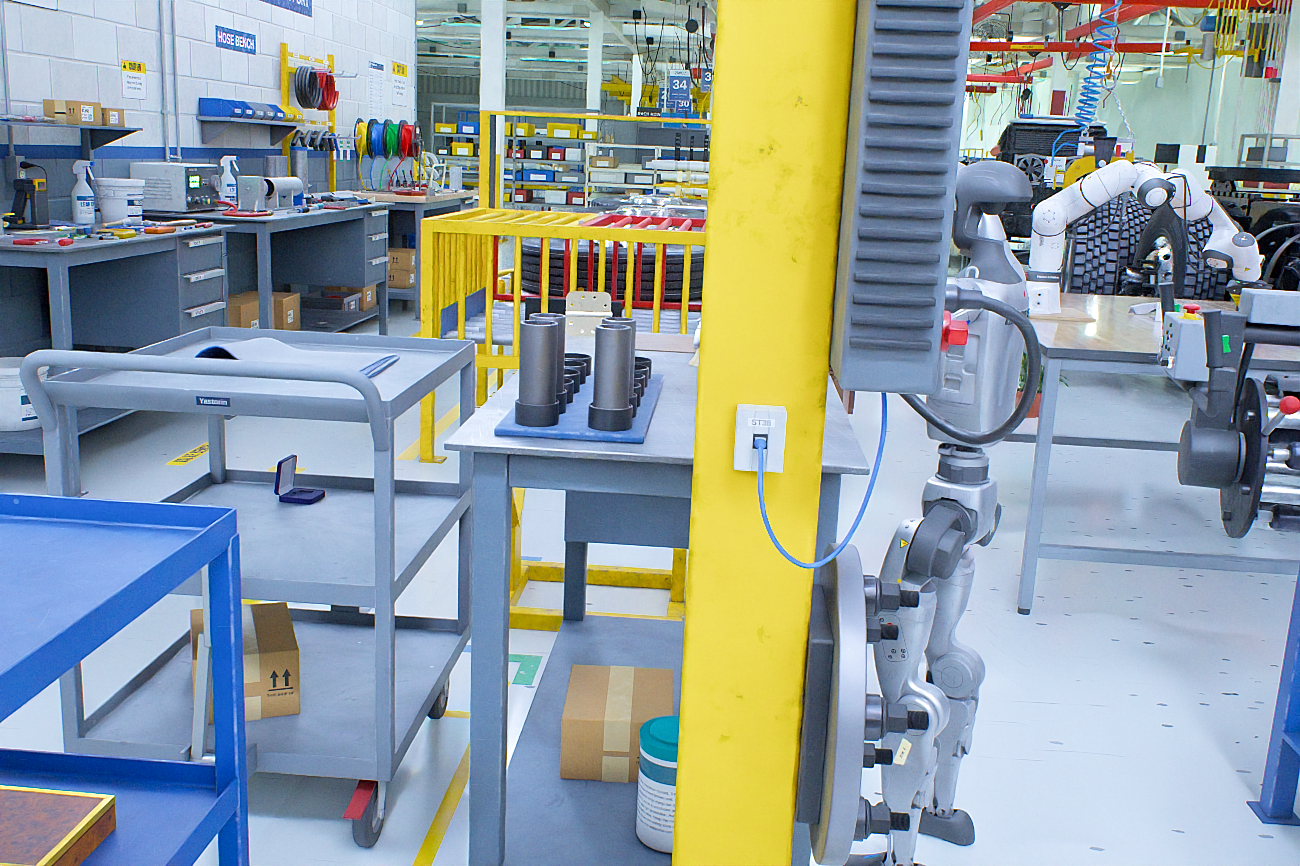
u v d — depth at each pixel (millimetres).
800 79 1339
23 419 4569
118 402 2136
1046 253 4242
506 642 1866
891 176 1224
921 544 2108
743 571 1465
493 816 1905
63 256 4303
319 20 8686
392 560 2176
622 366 1793
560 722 2445
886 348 1261
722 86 1346
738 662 1491
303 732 2410
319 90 8259
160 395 2128
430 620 2943
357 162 9544
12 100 5081
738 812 1534
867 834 1494
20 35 5114
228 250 7346
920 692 2185
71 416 4418
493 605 1829
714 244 1384
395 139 9381
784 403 1418
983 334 2051
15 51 5085
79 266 5240
